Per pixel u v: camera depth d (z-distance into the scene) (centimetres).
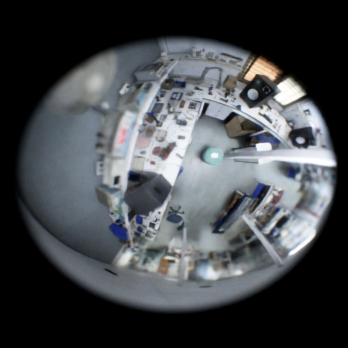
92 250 43.8
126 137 56.4
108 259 70.1
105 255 66.7
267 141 124.3
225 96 70.3
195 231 265.7
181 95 83.4
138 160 127.3
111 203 65.5
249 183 185.4
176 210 243.5
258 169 169.3
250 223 122.1
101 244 67.7
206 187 208.6
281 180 155.1
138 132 113.3
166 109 97.6
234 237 259.7
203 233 265.3
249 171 176.9
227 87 61.2
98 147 47.6
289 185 146.7
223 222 179.0
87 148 46.7
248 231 230.0
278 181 159.6
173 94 83.4
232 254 297.1
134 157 126.9
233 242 249.0
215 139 171.9
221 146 174.3
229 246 292.6
